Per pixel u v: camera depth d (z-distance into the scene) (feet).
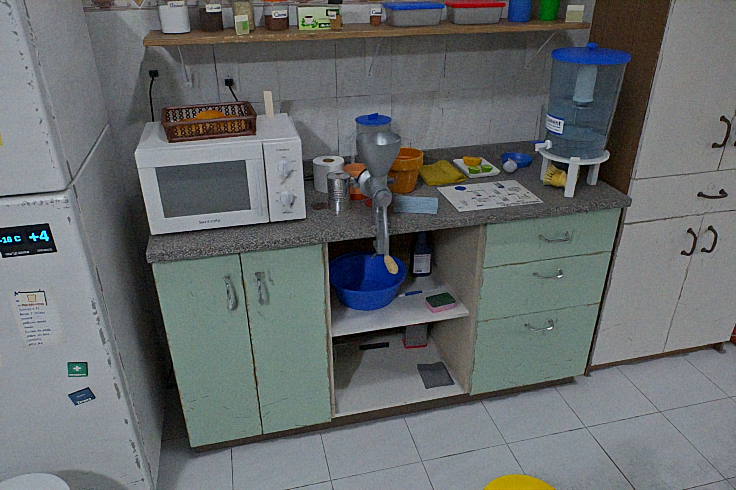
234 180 6.223
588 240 6.416
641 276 7.157
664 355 8.228
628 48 6.246
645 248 6.953
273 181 5.346
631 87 6.273
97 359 4.781
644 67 6.042
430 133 6.980
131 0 5.554
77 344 4.671
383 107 6.680
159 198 5.155
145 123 6.112
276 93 6.304
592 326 7.075
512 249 6.210
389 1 6.148
